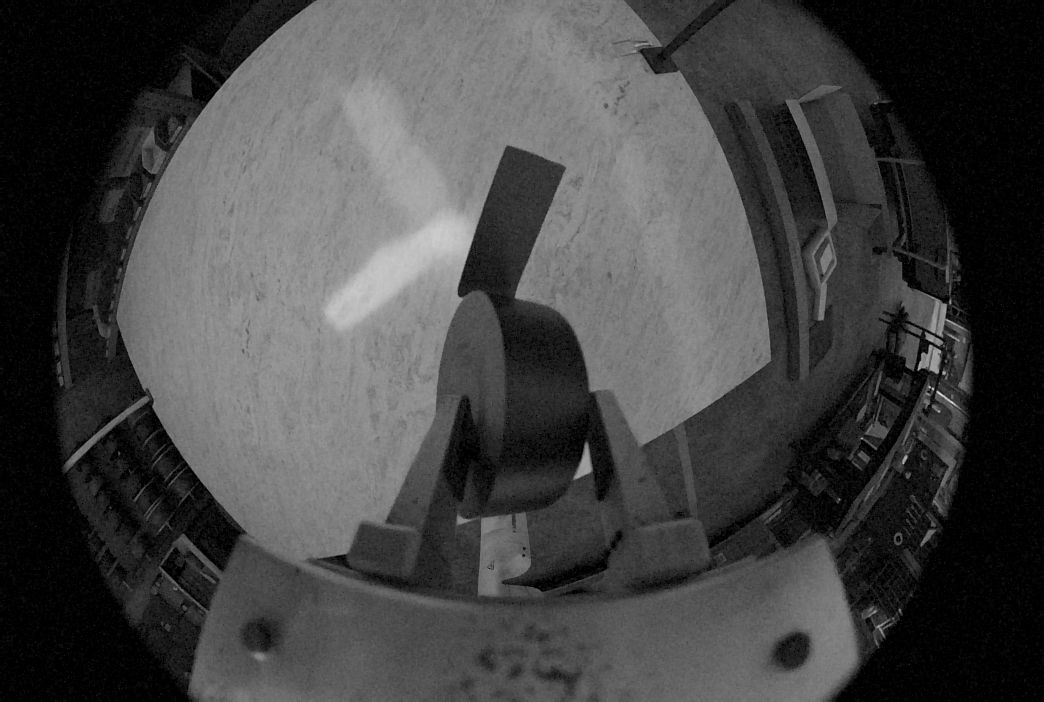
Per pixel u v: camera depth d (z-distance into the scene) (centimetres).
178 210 31.3
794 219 103.9
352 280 43.7
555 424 8.4
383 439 55.4
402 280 44.4
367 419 53.6
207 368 47.2
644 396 54.4
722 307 48.2
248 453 56.9
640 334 49.6
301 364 48.6
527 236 12.9
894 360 111.5
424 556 5.2
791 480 175.0
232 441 55.4
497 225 12.1
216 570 71.2
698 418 148.1
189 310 41.3
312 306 44.7
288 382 49.8
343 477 59.4
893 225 88.8
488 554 42.1
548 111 35.0
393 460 57.5
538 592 36.6
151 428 82.6
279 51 21.8
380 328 47.1
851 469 140.6
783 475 185.4
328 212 38.9
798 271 105.3
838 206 76.2
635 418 56.2
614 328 49.0
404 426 54.4
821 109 48.5
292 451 56.4
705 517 189.2
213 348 45.5
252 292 42.3
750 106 72.4
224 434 54.5
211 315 42.7
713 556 192.7
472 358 13.4
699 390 54.8
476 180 39.2
